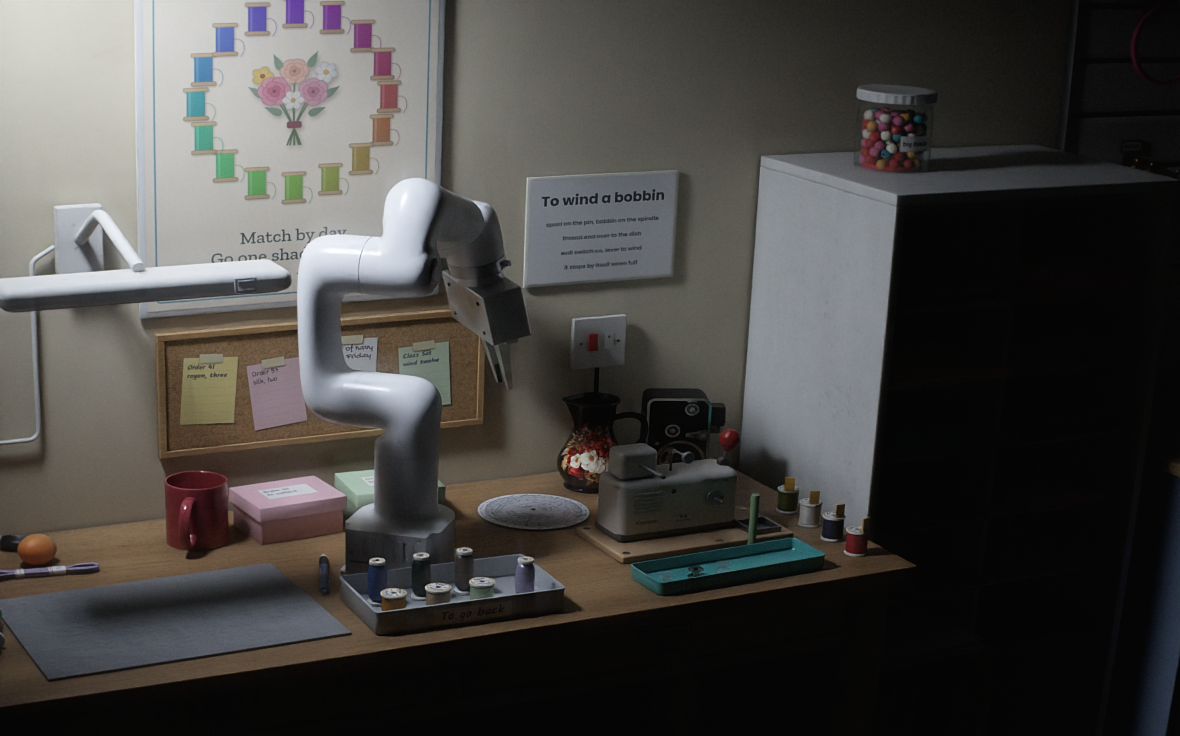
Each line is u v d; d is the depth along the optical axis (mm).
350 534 2599
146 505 2804
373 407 2577
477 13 2791
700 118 3000
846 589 2692
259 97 2683
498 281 2775
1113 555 3210
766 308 3097
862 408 2906
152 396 2758
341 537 2764
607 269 3003
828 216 2923
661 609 2558
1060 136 3299
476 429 2998
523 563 2523
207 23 2619
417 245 2498
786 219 3019
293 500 2739
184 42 2614
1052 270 3026
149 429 2771
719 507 2799
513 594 2496
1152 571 3241
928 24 3126
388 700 2453
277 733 2399
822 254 2948
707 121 3007
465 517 2860
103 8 2561
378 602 2520
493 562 2620
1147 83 3336
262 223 2741
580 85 2896
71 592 2525
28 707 2218
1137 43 3230
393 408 2571
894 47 3112
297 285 2792
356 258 2510
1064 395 3193
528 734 3214
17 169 2578
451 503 2916
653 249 3027
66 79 2569
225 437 2813
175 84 2627
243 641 2397
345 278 2520
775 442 3119
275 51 2672
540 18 2835
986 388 3053
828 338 2960
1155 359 3086
